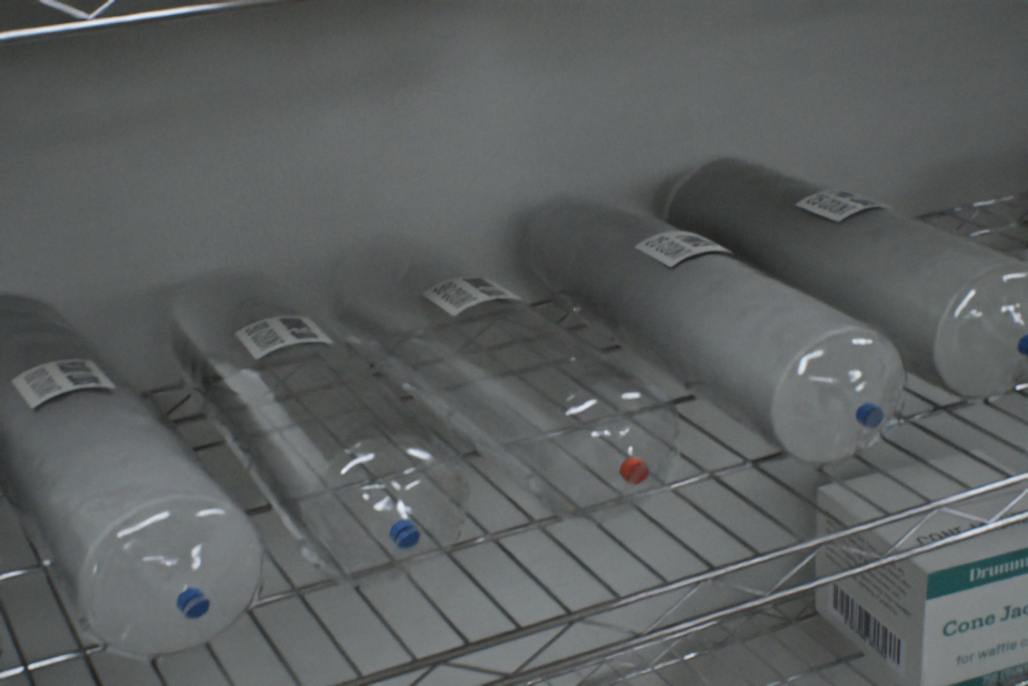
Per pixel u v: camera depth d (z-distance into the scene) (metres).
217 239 1.206
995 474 1.474
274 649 0.863
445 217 1.281
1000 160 1.510
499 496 1.402
